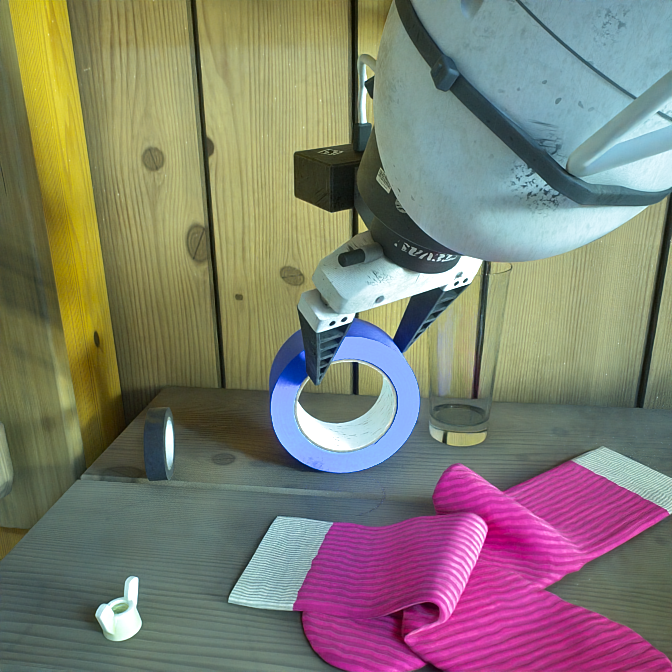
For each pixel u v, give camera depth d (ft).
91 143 2.064
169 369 2.306
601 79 0.492
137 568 1.395
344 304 1.302
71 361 2.001
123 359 2.318
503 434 1.934
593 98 0.504
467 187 0.587
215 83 1.953
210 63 1.935
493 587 1.277
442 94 0.559
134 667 1.150
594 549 1.403
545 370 2.116
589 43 0.479
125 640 1.208
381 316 2.132
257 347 2.233
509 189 0.576
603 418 2.023
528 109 0.525
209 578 1.363
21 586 1.347
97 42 1.955
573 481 1.654
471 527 1.359
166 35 1.922
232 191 2.059
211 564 1.405
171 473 1.725
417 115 0.582
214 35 1.907
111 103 2.012
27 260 1.647
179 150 2.033
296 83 1.921
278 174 2.020
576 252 1.974
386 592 1.243
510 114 0.533
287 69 1.911
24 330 1.718
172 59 1.943
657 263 1.956
